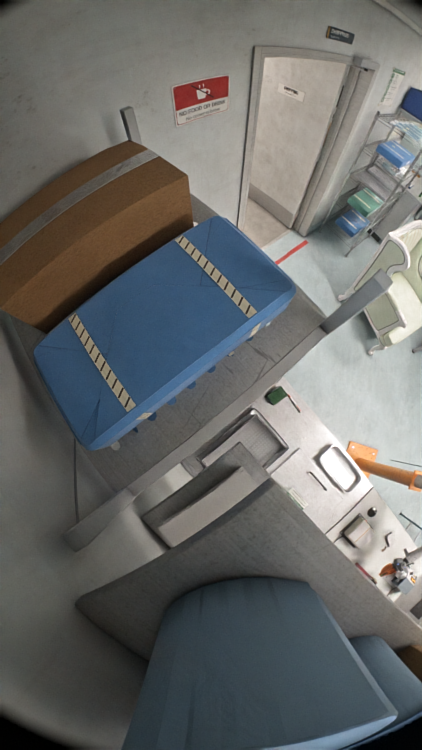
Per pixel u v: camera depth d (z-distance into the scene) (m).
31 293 0.404
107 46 0.244
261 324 0.475
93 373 0.421
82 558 0.275
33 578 0.175
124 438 0.487
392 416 2.189
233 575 0.197
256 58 0.454
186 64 0.413
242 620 0.128
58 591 0.188
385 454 2.115
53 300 0.467
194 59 0.402
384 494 2.027
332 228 2.631
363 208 1.955
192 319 0.435
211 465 0.543
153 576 0.197
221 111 0.672
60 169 0.538
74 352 0.429
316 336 0.524
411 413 2.186
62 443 0.479
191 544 0.207
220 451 1.294
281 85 1.148
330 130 1.295
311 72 0.885
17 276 0.381
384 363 2.300
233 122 0.757
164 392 0.421
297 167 1.830
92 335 0.434
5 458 0.293
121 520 0.449
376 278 0.312
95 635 0.161
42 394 0.539
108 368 0.420
